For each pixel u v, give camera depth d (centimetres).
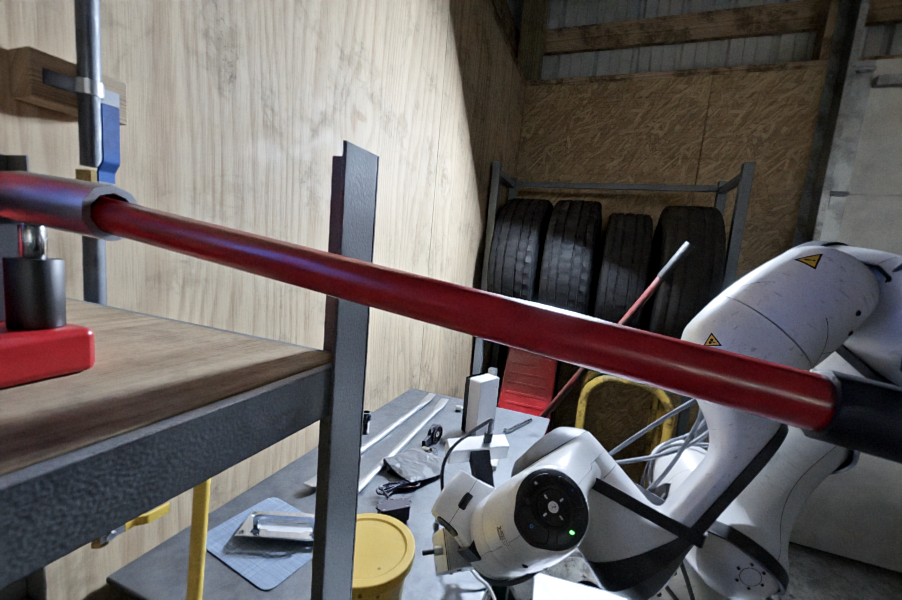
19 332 18.7
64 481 13.2
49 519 12.9
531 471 39.1
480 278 211.0
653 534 40.4
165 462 16.3
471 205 183.2
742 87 208.6
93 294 47.1
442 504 49.1
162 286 59.9
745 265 214.8
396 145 116.2
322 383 25.1
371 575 49.8
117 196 18.2
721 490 39.6
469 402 110.9
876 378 43.9
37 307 19.3
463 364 202.7
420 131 128.7
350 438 28.2
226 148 66.7
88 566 55.6
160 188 57.9
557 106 241.7
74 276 49.9
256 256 14.9
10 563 12.2
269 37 71.7
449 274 168.6
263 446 21.1
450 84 145.3
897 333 39.6
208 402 18.7
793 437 47.7
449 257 166.1
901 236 187.9
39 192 17.4
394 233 121.6
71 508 13.5
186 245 15.8
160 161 57.4
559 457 42.8
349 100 94.2
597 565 41.6
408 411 120.0
